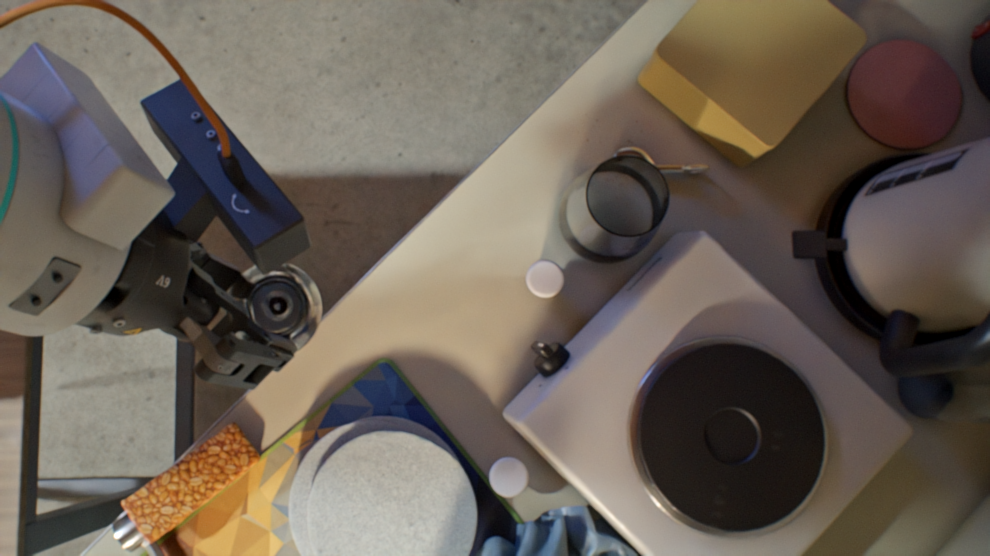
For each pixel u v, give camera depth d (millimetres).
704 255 766
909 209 709
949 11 862
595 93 852
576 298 824
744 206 835
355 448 776
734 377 739
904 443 804
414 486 771
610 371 752
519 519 794
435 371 815
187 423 1566
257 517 795
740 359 741
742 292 761
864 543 792
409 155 1773
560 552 735
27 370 887
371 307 823
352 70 1798
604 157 843
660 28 861
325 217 1756
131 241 422
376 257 1744
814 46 784
